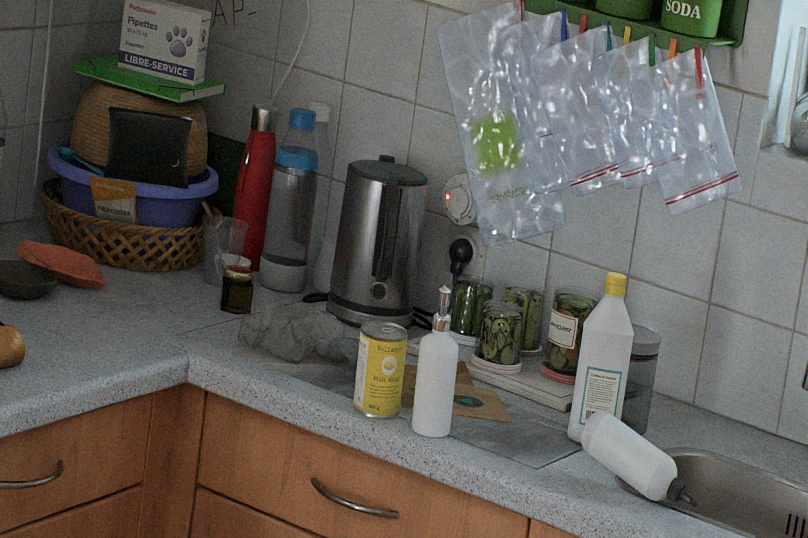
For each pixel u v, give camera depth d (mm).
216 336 3899
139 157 4148
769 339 3927
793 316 3901
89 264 4082
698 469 3774
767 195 3903
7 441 3474
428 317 4232
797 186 3875
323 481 3711
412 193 4061
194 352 3798
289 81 4365
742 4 3893
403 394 3771
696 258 3980
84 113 4251
